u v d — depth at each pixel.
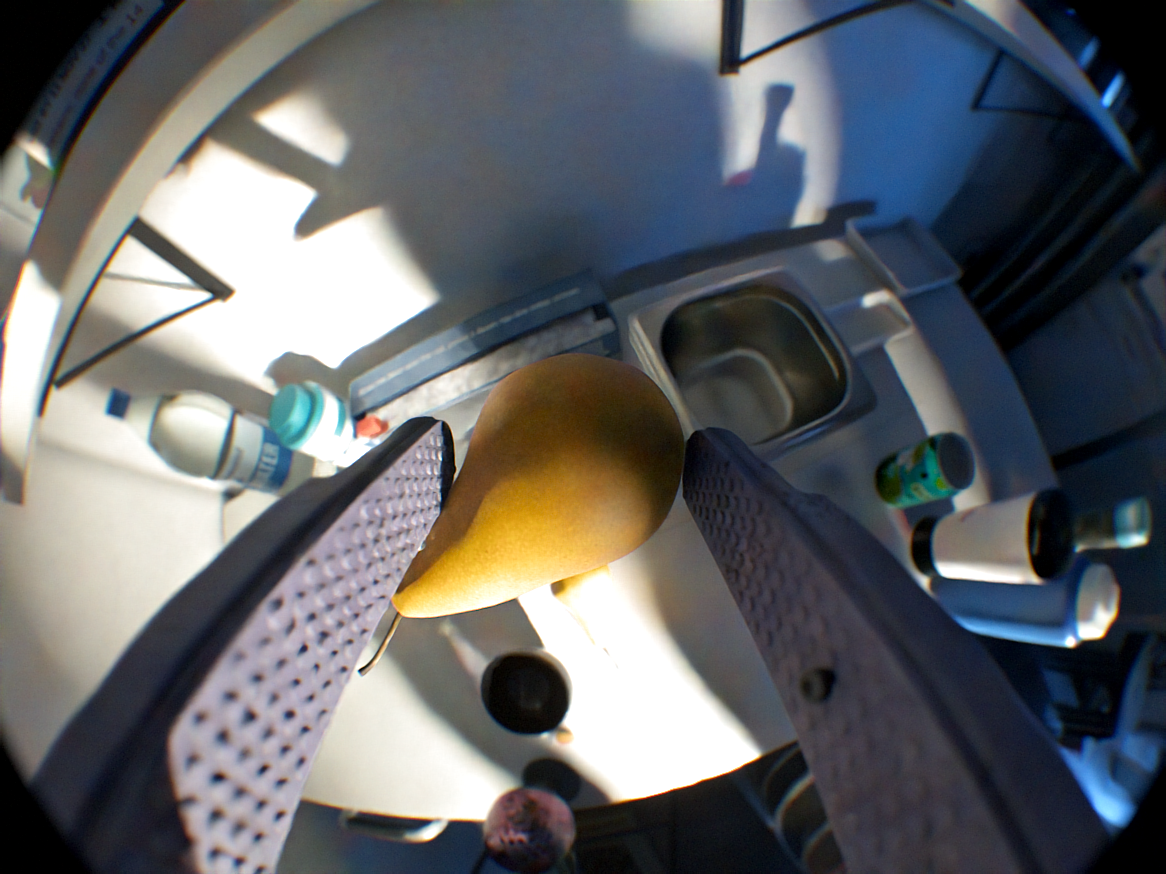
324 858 0.282
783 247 0.517
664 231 0.424
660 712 0.315
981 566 0.196
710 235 0.453
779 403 0.343
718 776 0.818
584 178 0.316
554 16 0.145
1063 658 0.450
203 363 0.282
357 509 0.050
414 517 0.072
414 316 0.412
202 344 0.261
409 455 0.070
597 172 0.312
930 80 0.173
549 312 0.361
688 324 0.305
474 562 0.084
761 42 0.178
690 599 0.344
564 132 0.257
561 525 0.077
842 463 0.353
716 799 0.789
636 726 0.313
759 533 0.059
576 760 0.310
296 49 0.088
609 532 0.080
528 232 0.362
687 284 0.447
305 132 0.157
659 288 0.452
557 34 0.162
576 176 0.310
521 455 0.076
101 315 0.130
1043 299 0.644
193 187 0.128
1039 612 0.130
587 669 0.340
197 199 0.139
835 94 0.232
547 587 0.370
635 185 0.341
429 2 0.106
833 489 0.348
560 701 0.312
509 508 0.078
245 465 0.299
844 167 0.351
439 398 0.361
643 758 0.301
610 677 0.334
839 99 0.238
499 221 0.334
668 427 0.084
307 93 0.129
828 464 0.356
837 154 0.327
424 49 0.142
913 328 0.379
